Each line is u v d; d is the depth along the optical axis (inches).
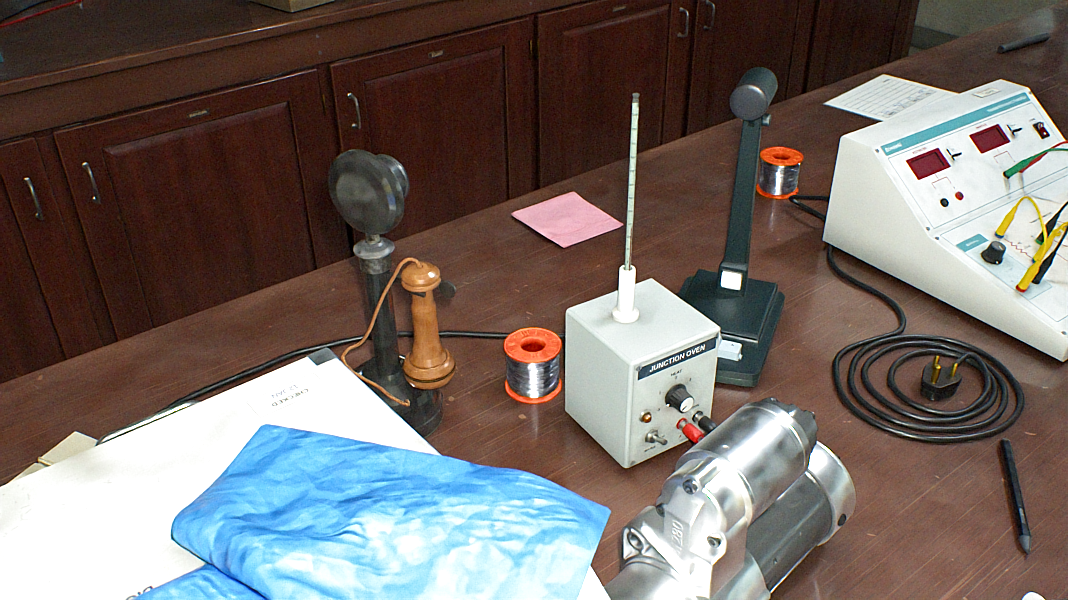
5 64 74.32
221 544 22.41
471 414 37.47
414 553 22.72
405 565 22.58
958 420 36.49
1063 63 71.16
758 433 26.51
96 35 80.38
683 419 34.55
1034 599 27.77
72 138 76.03
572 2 102.95
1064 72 69.50
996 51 73.67
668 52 115.11
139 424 29.17
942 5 176.08
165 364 40.55
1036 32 77.58
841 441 35.83
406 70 93.04
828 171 55.80
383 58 90.70
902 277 44.86
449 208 103.93
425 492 24.43
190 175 83.59
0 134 73.09
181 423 28.17
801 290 44.83
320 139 90.22
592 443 35.93
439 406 36.70
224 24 82.51
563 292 44.97
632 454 33.95
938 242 42.64
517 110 103.99
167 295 87.23
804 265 46.77
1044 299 40.62
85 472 26.44
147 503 25.39
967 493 33.43
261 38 82.13
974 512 32.66
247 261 90.96
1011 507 32.83
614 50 109.15
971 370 39.42
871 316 42.91
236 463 26.40
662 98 118.04
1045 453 35.11
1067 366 39.56
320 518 23.45
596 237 49.45
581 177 55.56
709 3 115.01
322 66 87.99
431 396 36.08
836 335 41.69
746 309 41.32
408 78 93.42
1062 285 41.48
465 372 39.79
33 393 38.98
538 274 46.39
